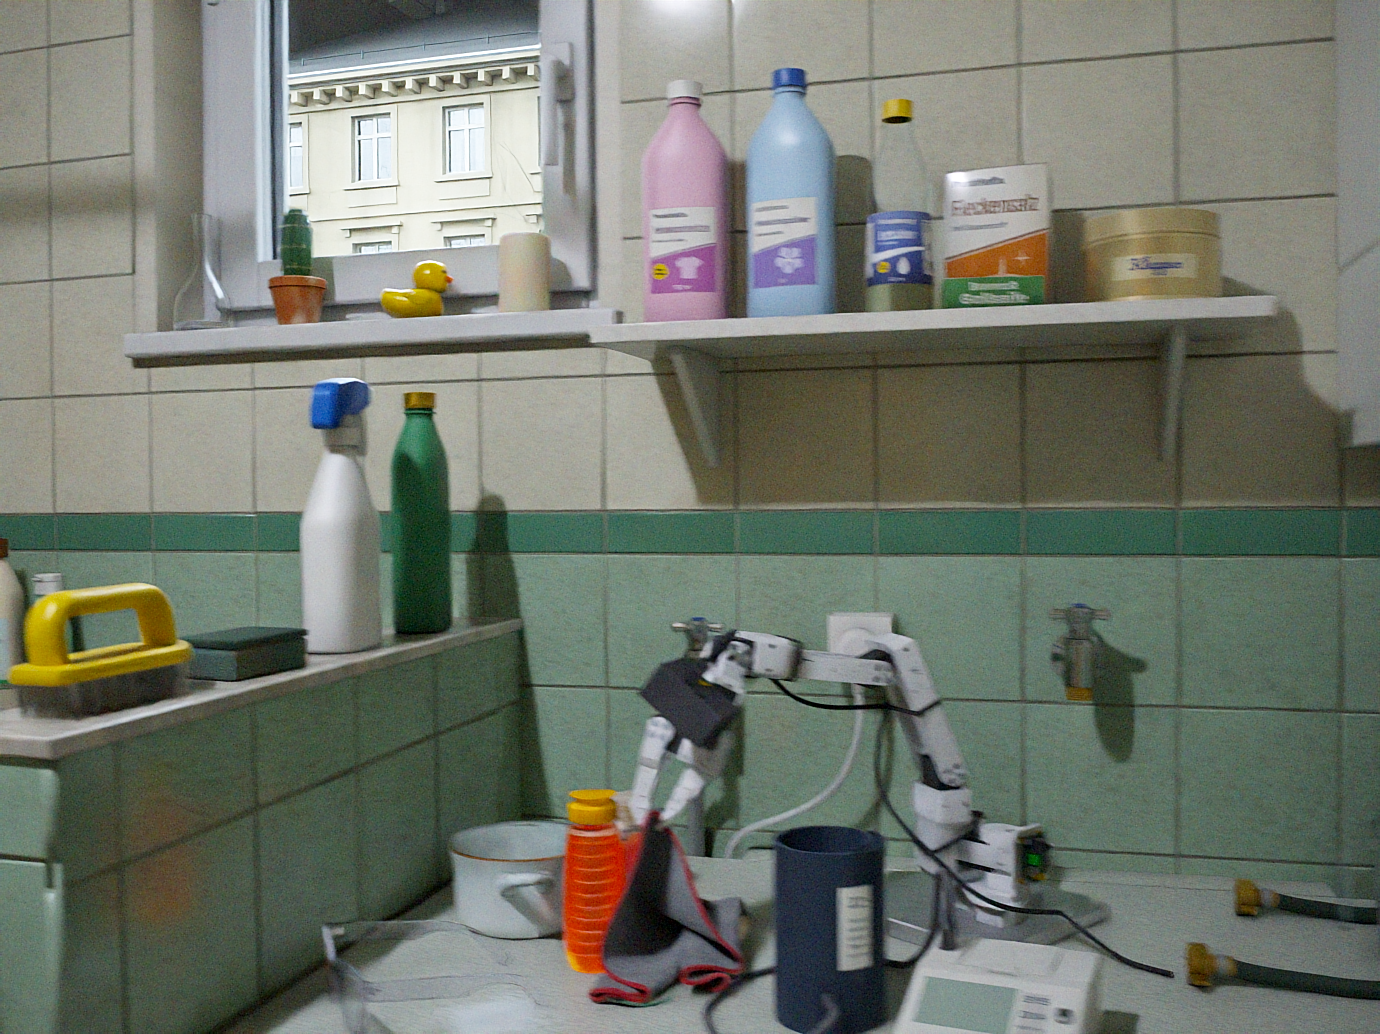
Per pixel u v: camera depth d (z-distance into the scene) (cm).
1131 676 130.5
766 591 140.8
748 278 128.3
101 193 163.5
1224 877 128.4
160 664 91.8
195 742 92.3
